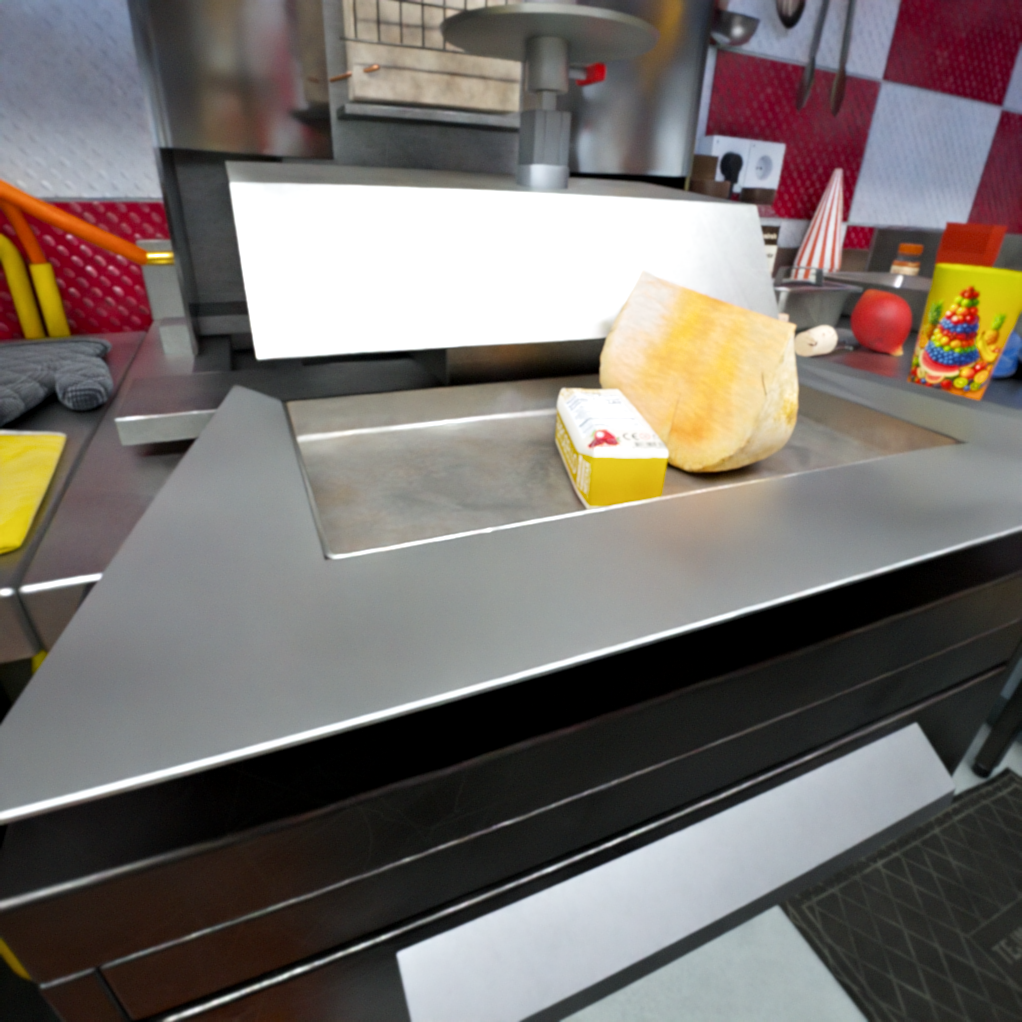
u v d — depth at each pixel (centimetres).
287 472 27.4
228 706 14.1
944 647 30.5
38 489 33.0
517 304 40.0
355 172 45.3
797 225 115.8
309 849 17.9
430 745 19.7
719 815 27.8
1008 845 102.4
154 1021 18.7
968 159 126.3
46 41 63.4
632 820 25.1
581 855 24.6
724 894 25.9
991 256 109.5
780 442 34.6
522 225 40.6
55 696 13.9
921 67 111.0
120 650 15.7
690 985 83.0
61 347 56.7
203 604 18.0
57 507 33.3
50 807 11.5
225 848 16.5
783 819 28.4
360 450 37.7
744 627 25.8
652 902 25.1
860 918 91.2
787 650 24.5
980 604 30.1
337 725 13.5
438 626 17.3
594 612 17.9
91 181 70.7
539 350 46.7
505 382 43.1
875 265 127.9
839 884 96.0
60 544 29.4
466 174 51.5
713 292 46.2
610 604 18.3
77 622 16.2
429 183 41.7
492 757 19.5
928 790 31.0
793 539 22.6
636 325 39.9
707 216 46.7
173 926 17.0
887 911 92.2
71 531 30.6
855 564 20.6
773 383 31.5
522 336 39.9
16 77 63.7
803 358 49.3
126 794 17.5
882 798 30.1
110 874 15.4
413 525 29.5
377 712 13.8
